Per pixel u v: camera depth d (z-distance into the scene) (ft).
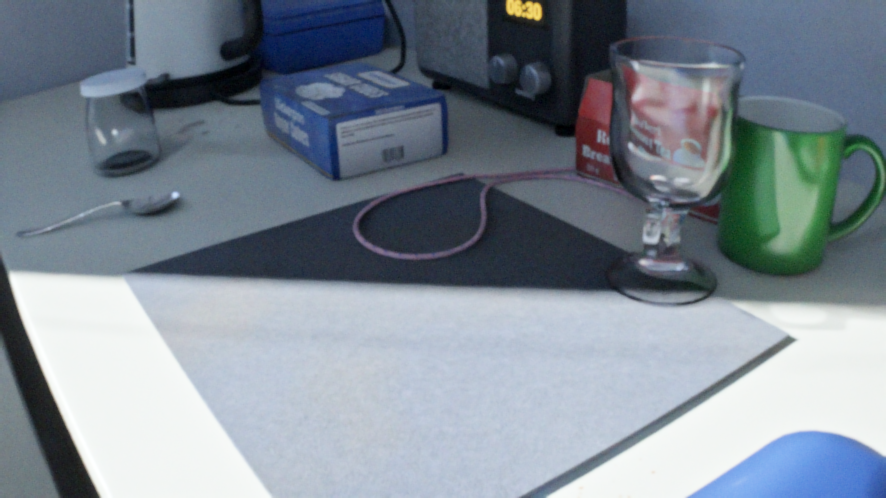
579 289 1.502
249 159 2.298
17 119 2.997
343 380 1.275
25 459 2.214
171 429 1.190
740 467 0.718
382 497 1.029
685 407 1.180
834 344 1.296
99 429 1.189
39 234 1.900
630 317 1.402
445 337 1.376
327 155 2.068
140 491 1.060
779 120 1.607
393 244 1.712
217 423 1.203
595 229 1.765
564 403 1.192
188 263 1.677
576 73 2.205
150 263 1.716
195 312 1.488
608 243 1.670
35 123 2.903
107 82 2.155
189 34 2.821
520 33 2.293
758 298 1.457
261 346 1.374
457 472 1.068
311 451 1.119
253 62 3.218
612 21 2.199
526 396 1.214
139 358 1.373
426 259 1.643
